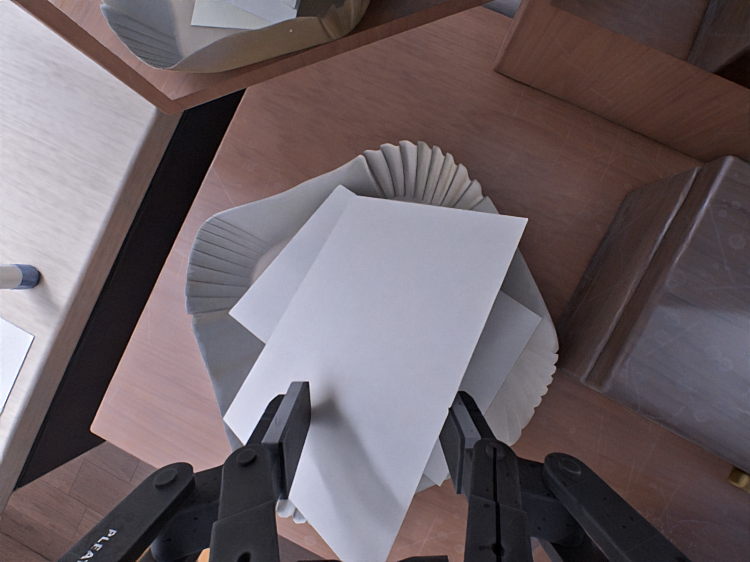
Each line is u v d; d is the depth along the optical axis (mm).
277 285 168
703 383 138
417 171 188
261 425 99
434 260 133
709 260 139
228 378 185
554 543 75
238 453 81
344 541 100
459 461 90
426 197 206
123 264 291
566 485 71
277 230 203
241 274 210
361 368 126
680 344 139
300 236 175
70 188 248
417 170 187
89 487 997
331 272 160
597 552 73
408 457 102
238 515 59
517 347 156
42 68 251
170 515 67
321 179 175
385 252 148
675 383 139
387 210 161
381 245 151
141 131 245
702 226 139
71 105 249
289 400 107
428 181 193
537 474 80
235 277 207
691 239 140
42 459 300
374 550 95
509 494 69
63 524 1001
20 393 248
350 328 138
